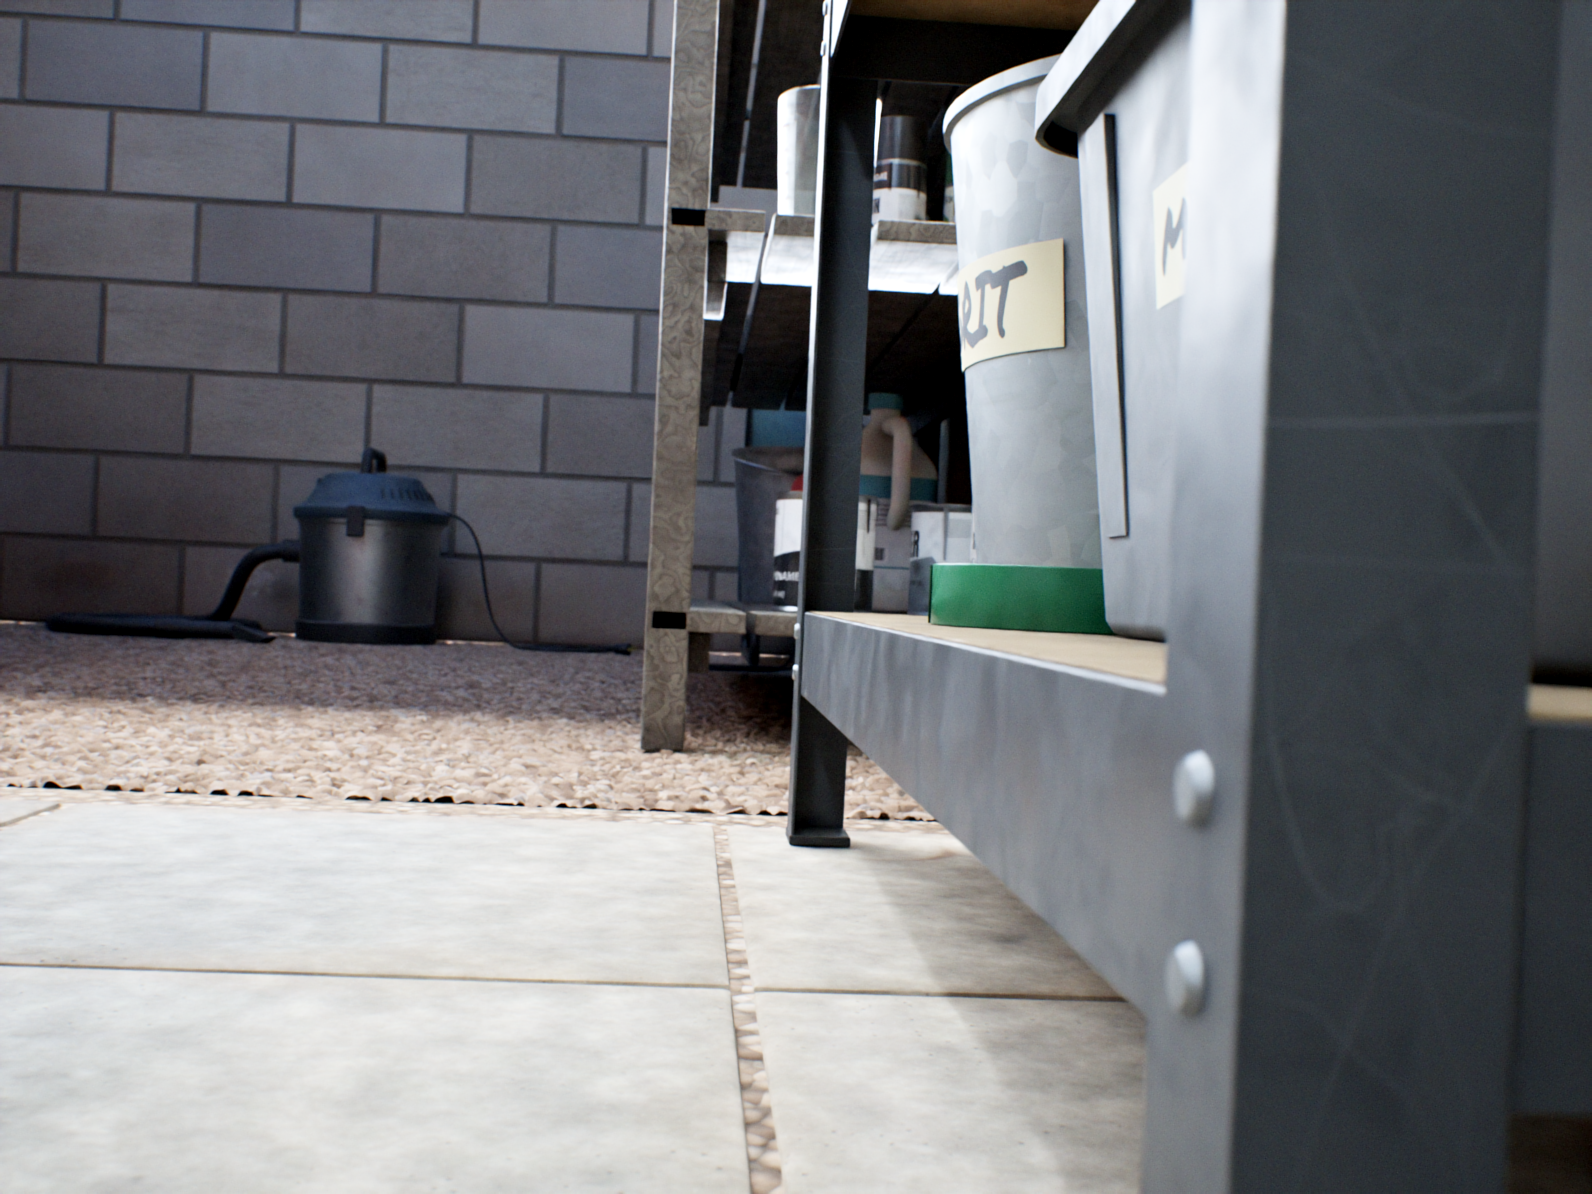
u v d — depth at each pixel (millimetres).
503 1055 496
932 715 439
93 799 1007
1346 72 189
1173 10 453
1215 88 212
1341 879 189
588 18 3647
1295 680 189
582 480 3654
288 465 3610
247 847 843
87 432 3576
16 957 590
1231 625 196
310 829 911
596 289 3651
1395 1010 190
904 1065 507
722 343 2092
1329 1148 189
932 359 2146
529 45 3638
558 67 3644
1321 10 189
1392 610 190
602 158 3651
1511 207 190
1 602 3567
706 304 1591
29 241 3567
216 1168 392
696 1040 522
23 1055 473
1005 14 949
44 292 3568
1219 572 202
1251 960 189
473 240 3632
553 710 1838
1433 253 190
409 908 708
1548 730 193
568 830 951
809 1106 462
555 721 1704
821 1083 485
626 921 702
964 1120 456
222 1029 509
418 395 3625
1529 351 191
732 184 2810
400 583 3312
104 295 3582
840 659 705
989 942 696
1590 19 268
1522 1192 419
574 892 762
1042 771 303
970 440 790
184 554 3595
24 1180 379
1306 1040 189
